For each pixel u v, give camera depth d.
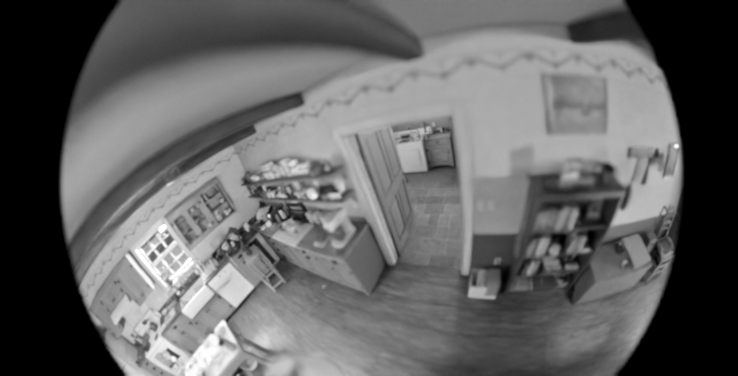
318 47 0.374
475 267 1.879
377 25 0.436
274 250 3.314
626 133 0.389
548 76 0.678
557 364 0.471
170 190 1.920
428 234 2.913
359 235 2.100
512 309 1.331
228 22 0.124
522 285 1.430
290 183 2.646
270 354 1.546
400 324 1.736
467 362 1.063
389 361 1.348
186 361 0.899
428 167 4.889
